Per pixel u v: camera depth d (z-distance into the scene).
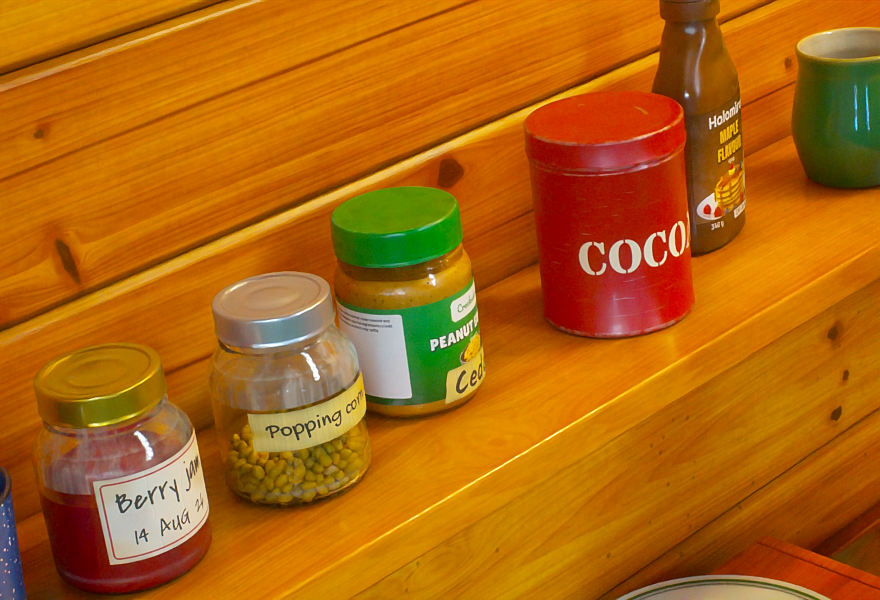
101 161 0.982
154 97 0.997
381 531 0.941
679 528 1.418
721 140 1.191
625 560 1.379
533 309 1.166
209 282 1.050
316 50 1.068
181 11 1.001
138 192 1.003
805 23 1.389
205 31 1.011
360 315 1.028
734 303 1.140
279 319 0.936
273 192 1.069
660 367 1.072
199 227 1.037
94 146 0.977
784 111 1.395
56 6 0.943
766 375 1.454
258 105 1.047
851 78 1.250
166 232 1.022
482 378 1.064
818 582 1.360
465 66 1.153
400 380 1.035
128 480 0.885
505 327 1.146
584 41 1.224
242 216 1.057
